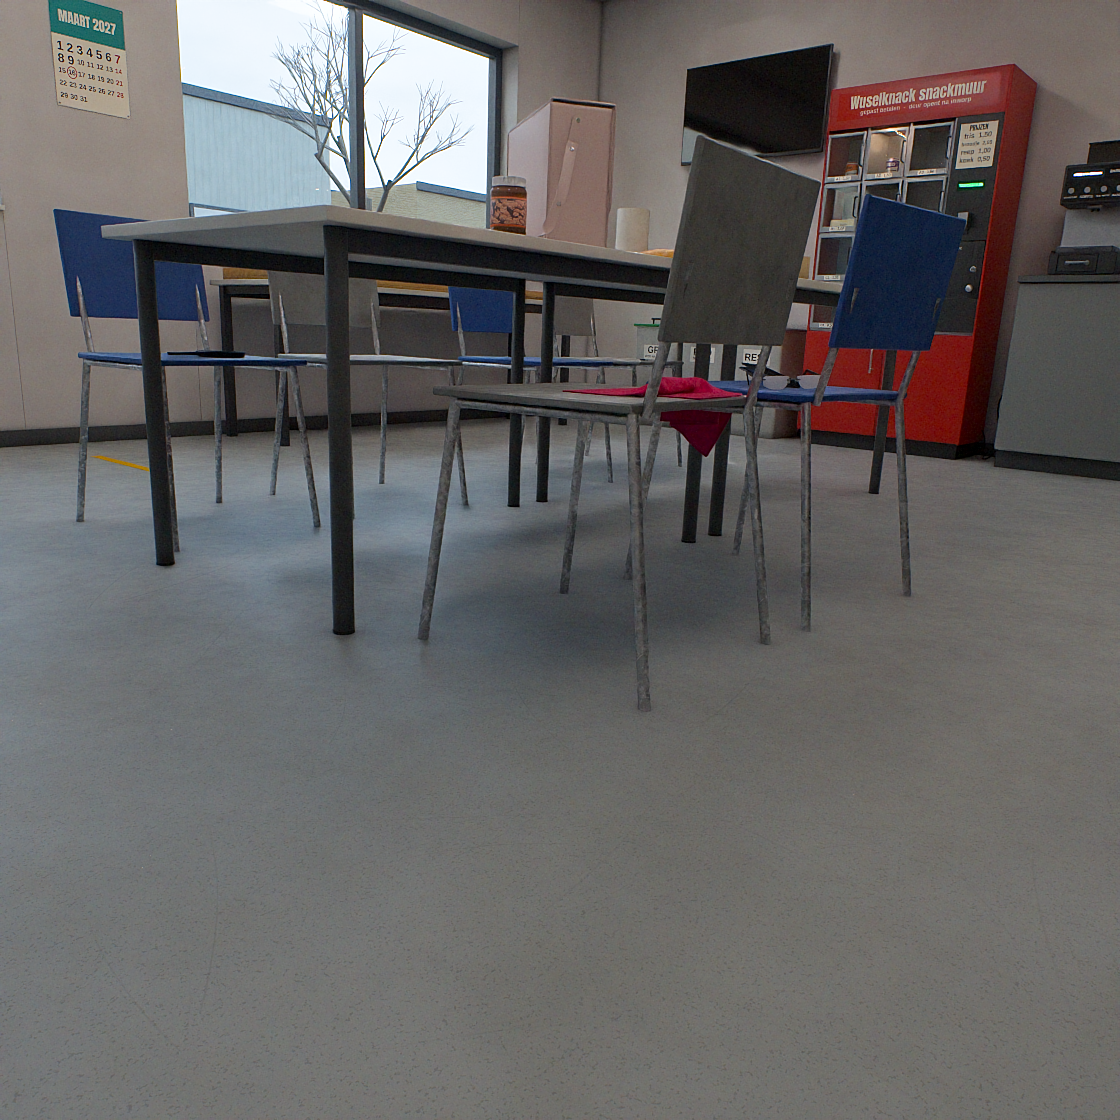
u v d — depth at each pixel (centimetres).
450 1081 69.7
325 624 174.6
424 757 122.1
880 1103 69.2
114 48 389.3
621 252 201.9
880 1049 74.6
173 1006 76.2
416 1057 71.9
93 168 392.3
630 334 637.1
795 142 531.7
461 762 121.1
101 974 79.5
